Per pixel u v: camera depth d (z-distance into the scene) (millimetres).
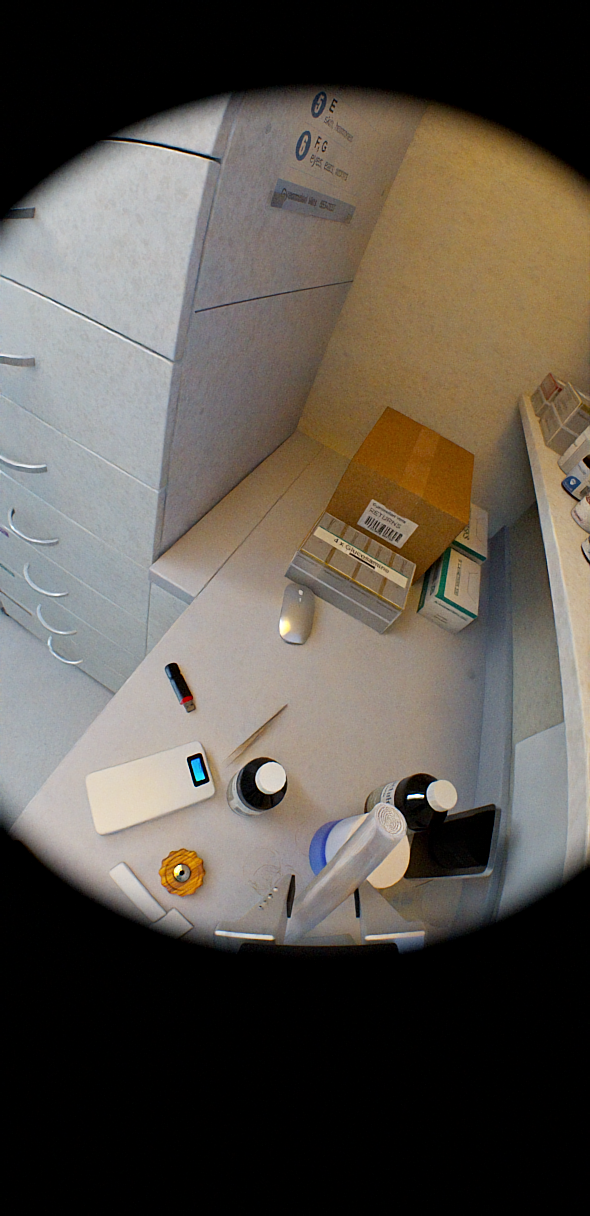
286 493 864
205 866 375
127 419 465
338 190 496
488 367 811
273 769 369
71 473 575
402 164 651
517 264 682
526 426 656
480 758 577
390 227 726
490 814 371
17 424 562
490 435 891
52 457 572
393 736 562
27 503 688
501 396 834
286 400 843
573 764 216
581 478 465
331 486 944
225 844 398
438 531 700
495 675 674
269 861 400
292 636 605
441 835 420
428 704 621
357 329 868
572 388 593
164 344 386
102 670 1071
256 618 620
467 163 611
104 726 437
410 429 856
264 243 417
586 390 758
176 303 355
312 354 837
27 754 1014
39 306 415
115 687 1117
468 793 535
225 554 686
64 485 602
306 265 553
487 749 575
